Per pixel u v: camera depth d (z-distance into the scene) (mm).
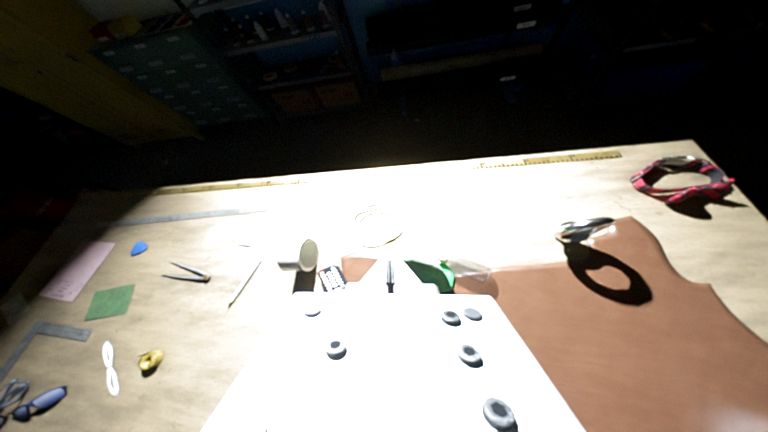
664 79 1390
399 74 1810
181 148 2335
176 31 1363
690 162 500
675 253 439
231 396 55
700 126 1433
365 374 60
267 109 2032
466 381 58
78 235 767
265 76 1826
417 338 71
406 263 182
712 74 1407
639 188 501
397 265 138
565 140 1560
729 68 1335
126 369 519
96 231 760
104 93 1742
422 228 557
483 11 1388
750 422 322
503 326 75
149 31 1439
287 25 1548
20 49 1421
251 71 1879
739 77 1363
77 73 1579
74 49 1477
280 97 1924
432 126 1850
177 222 714
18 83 1659
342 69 1695
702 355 363
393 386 57
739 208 456
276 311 522
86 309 617
